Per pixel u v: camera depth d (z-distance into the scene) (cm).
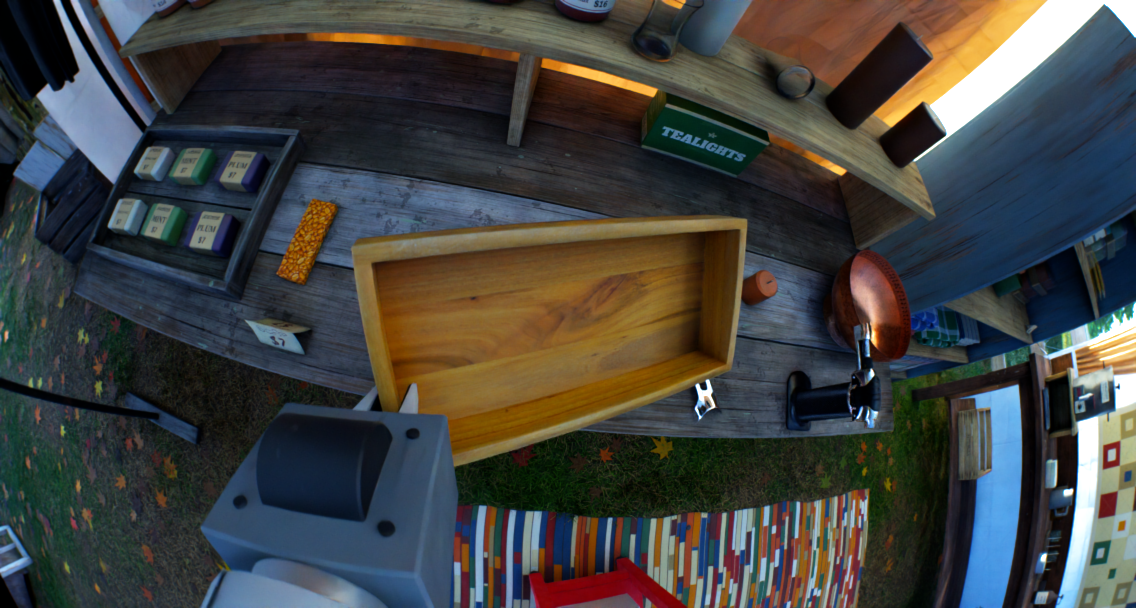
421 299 23.2
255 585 5.8
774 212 65.5
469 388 26.3
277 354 36.7
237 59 47.6
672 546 108.4
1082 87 19.2
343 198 45.4
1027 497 73.5
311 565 8.0
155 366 77.0
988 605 85.2
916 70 35.6
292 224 42.2
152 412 69.2
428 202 48.5
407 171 49.3
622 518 108.6
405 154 50.1
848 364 58.5
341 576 8.3
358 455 10.7
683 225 27.4
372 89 52.5
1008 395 134.6
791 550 116.5
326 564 8.1
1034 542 57.5
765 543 115.5
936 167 62.1
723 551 111.2
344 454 10.6
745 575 109.3
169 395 77.0
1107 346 63.1
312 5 31.9
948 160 58.5
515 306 26.6
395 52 56.5
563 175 55.6
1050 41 26.3
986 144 47.4
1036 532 59.0
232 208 39.2
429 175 50.0
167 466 68.9
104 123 47.9
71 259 64.5
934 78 52.2
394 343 22.8
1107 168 17.9
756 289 52.5
